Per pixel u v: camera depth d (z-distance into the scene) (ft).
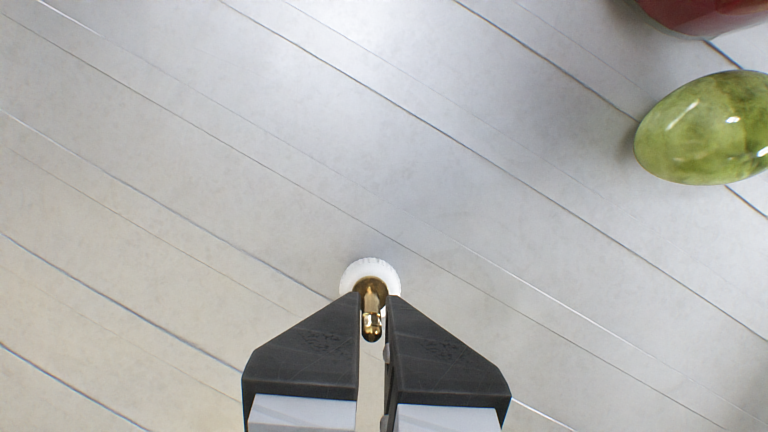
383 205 0.578
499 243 0.595
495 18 0.554
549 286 0.606
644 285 0.613
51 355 0.586
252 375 0.327
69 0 0.529
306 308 0.590
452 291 0.600
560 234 0.598
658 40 0.570
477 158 0.580
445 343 0.410
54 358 0.587
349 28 0.552
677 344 0.627
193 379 0.600
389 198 0.581
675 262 0.607
